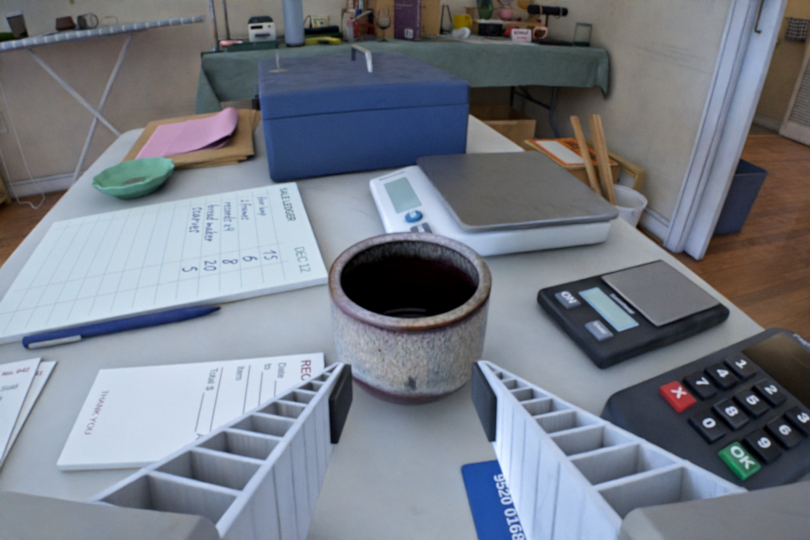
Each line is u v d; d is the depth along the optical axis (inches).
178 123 27.49
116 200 18.08
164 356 10.35
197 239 14.65
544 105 91.14
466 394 9.69
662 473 2.12
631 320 10.94
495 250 14.14
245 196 17.58
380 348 7.82
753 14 50.70
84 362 9.99
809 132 139.43
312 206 17.45
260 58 63.67
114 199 18.17
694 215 68.15
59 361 9.95
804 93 137.89
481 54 72.82
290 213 16.31
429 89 19.16
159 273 12.89
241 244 14.39
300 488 2.95
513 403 3.58
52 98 80.80
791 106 143.44
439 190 15.53
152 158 20.07
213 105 63.58
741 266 68.59
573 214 14.19
